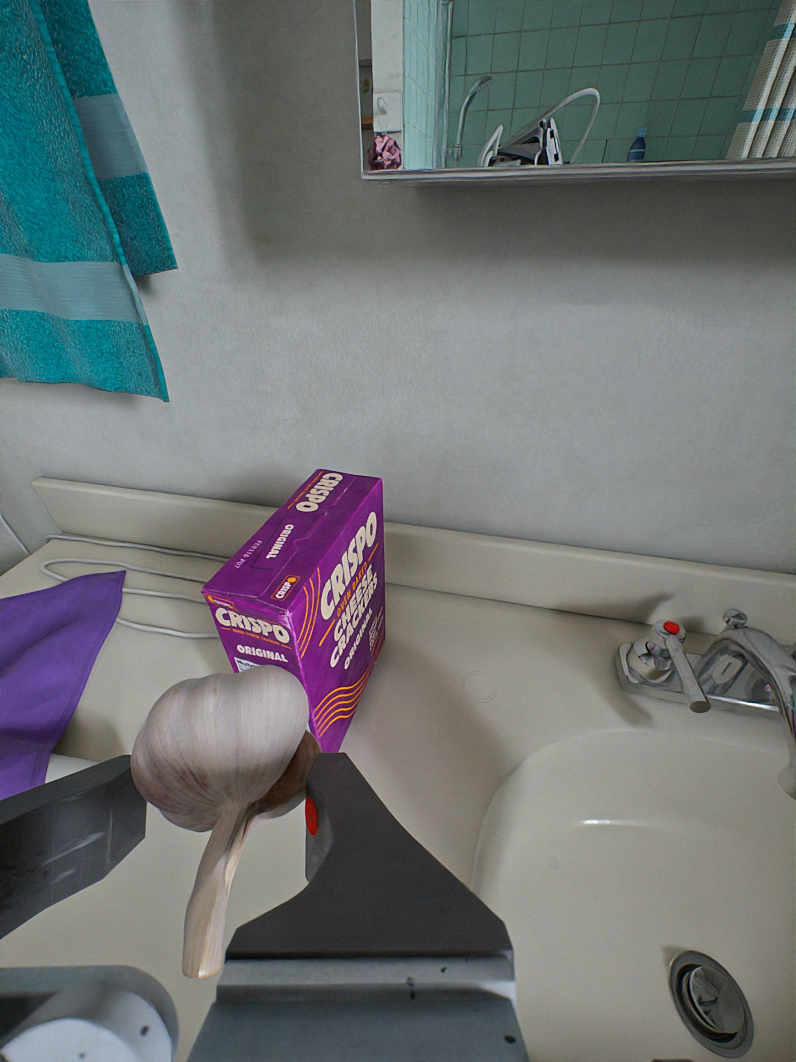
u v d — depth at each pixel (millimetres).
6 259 338
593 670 456
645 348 353
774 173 203
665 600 474
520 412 408
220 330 428
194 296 413
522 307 355
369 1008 56
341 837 90
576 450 418
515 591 518
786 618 452
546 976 375
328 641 306
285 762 116
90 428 547
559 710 421
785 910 408
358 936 64
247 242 374
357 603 351
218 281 400
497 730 406
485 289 354
